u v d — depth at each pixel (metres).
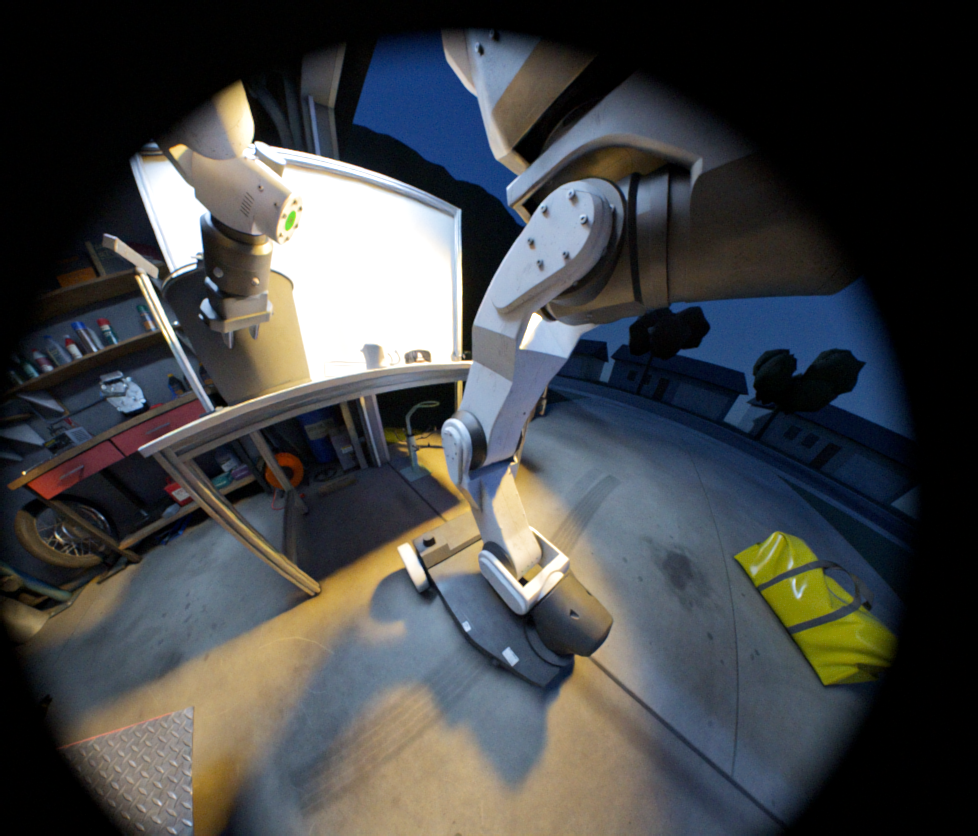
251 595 0.611
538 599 0.388
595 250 0.076
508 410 0.299
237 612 0.540
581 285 0.106
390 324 0.805
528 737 0.331
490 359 0.247
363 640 0.548
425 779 0.262
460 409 0.384
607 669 0.434
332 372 0.778
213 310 0.126
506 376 0.245
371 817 0.181
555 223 0.077
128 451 0.414
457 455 0.378
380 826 0.168
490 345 0.224
